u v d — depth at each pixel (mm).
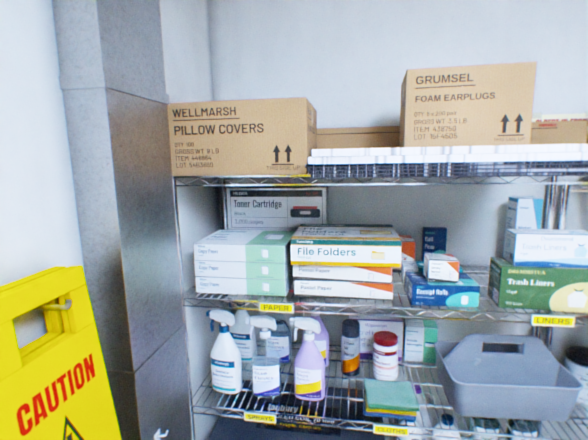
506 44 1268
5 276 597
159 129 888
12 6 602
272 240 1153
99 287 772
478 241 1399
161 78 894
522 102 913
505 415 1093
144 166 826
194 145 1038
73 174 734
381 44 1331
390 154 795
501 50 1273
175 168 1058
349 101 1384
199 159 1043
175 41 1150
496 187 1355
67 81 697
